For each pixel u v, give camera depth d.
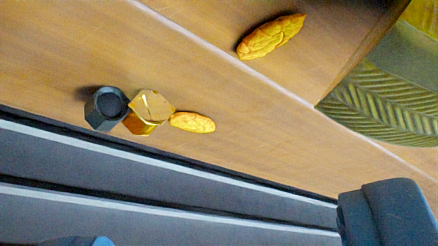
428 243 0.059
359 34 0.358
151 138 0.494
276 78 0.407
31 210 0.523
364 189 0.069
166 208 0.683
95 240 0.075
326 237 1.125
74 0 0.279
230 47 0.351
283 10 0.317
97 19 0.299
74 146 0.596
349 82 0.251
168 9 0.299
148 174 0.694
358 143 0.605
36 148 0.552
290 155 0.611
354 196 0.068
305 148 0.594
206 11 0.306
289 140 0.558
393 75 0.235
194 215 0.735
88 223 0.582
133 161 0.674
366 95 0.253
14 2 0.272
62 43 0.317
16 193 0.508
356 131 0.284
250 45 0.338
